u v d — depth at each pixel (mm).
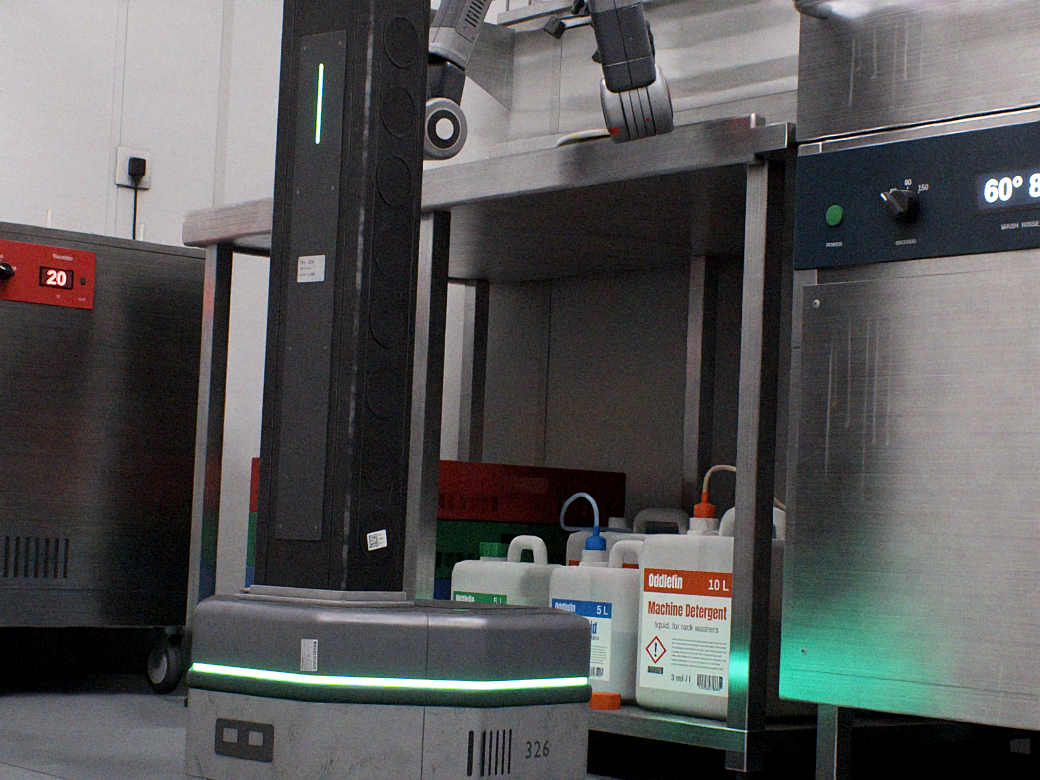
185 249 4046
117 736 3244
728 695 2754
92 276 3911
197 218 3818
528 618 2501
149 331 3991
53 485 3853
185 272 4045
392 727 2409
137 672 4563
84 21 4515
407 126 2573
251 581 3771
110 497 3930
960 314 2445
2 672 4356
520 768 2473
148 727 3403
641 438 3954
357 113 2527
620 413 4005
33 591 3823
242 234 3696
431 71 3018
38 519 3832
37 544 3829
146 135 4609
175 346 4028
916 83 2539
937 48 2518
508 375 4274
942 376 2458
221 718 2487
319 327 2537
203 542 3807
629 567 3377
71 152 4488
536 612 2579
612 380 4029
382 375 2535
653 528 3515
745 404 2770
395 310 2554
